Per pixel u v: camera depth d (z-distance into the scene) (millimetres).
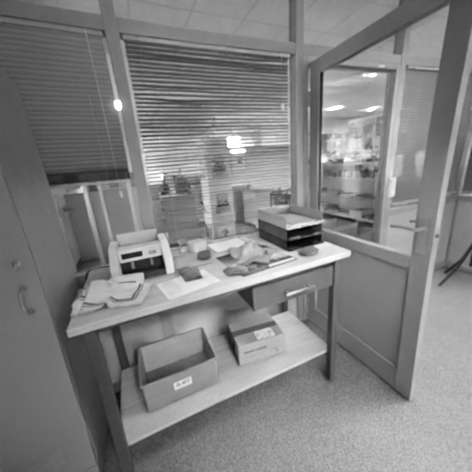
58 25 1095
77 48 1142
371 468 1122
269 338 1456
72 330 816
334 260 1311
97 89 1212
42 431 1000
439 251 2815
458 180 2655
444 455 1155
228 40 1380
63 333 1003
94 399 1245
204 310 1728
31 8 1046
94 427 1176
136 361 1607
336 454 1178
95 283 1027
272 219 1433
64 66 1143
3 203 787
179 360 1520
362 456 1165
